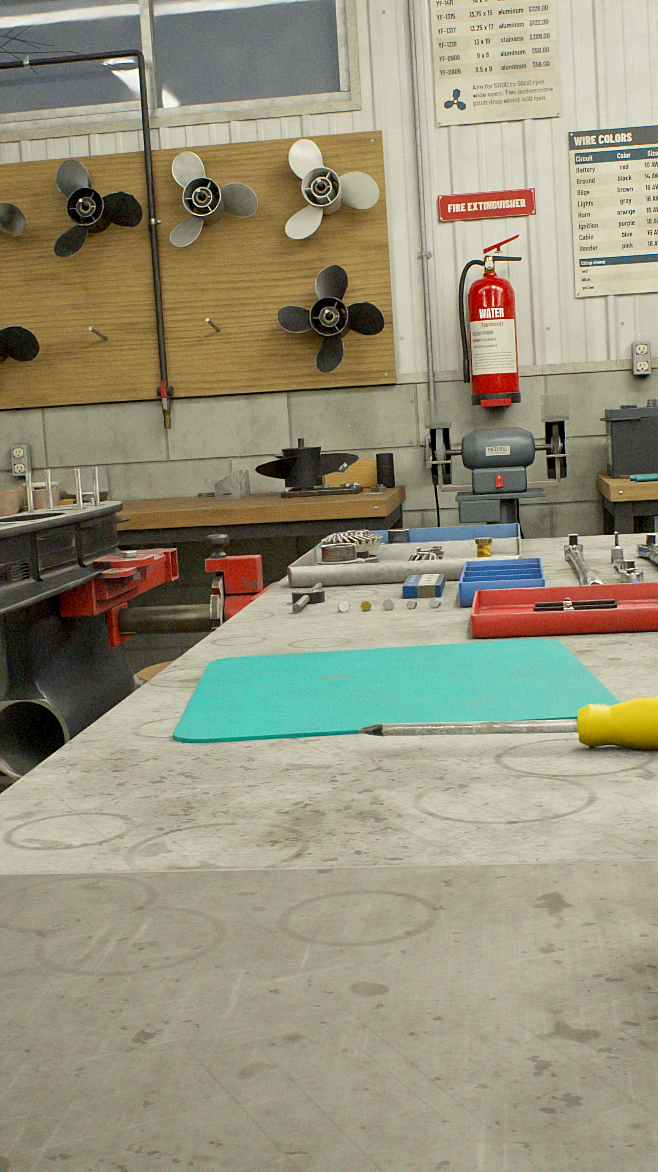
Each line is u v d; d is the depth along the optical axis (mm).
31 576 1826
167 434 4706
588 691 1153
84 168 4564
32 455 4765
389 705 1147
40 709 2095
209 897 718
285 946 645
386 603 1717
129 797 923
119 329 4657
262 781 943
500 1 4406
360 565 1981
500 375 4385
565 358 4523
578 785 884
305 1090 505
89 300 4657
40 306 4679
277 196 4544
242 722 1117
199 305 4616
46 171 4622
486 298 4360
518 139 4461
